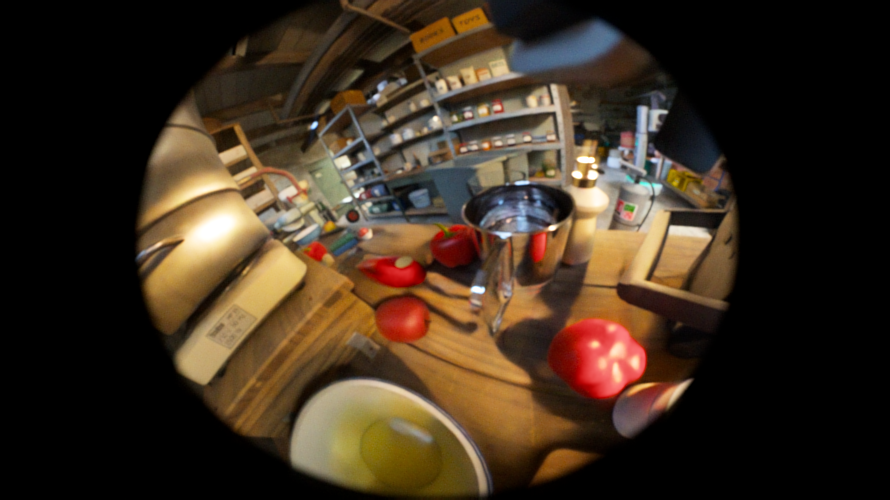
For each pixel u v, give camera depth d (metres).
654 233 0.109
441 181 1.015
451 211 1.203
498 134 1.474
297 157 3.025
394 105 1.595
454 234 0.274
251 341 0.105
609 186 1.620
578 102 3.354
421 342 0.187
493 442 0.062
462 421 0.090
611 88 2.289
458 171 0.810
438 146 1.854
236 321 0.087
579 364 0.069
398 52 0.972
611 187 1.584
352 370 0.163
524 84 0.935
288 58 0.497
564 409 0.069
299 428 0.051
